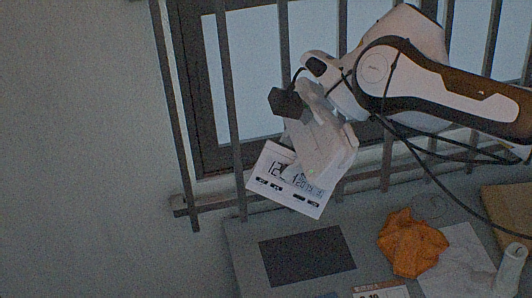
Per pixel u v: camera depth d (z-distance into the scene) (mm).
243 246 1336
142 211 1345
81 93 1124
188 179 1234
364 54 769
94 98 1138
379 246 1309
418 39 841
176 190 1329
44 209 1279
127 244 1400
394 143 1392
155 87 1155
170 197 1330
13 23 1002
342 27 1089
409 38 842
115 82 1127
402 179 1467
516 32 1354
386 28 855
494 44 1189
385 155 1315
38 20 1011
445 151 1390
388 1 1187
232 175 1343
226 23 1035
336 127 913
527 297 1185
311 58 907
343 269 1275
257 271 1284
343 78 883
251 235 1358
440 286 1225
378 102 757
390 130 869
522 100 663
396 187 1442
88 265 1416
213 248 1471
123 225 1359
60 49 1057
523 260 1129
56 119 1146
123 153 1235
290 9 1153
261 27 1164
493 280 1224
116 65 1105
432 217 1366
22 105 1109
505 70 1420
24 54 1045
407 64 736
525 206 1336
